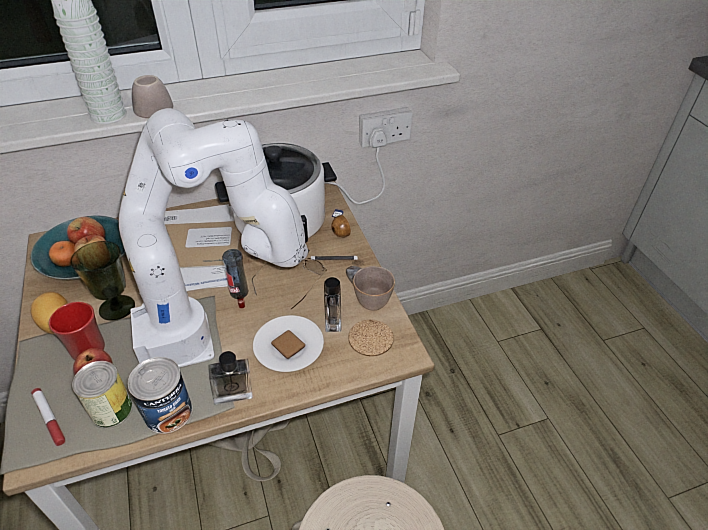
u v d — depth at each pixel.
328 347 1.160
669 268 2.136
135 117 1.270
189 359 1.115
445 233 1.972
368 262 1.344
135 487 1.692
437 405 1.909
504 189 1.921
